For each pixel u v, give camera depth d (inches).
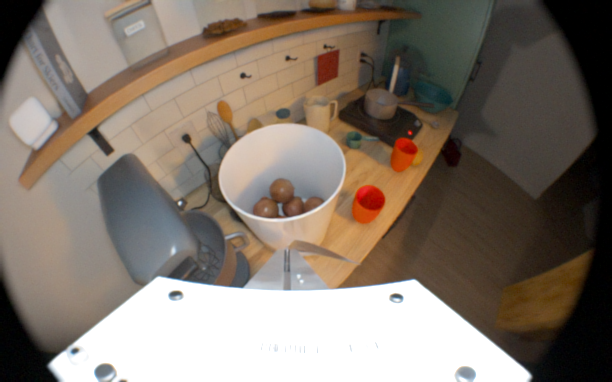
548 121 38.70
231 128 25.53
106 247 21.50
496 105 57.08
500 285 40.57
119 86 9.73
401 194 26.15
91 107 8.58
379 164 29.71
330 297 2.67
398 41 39.43
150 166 21.50
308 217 12.79
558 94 30.02
